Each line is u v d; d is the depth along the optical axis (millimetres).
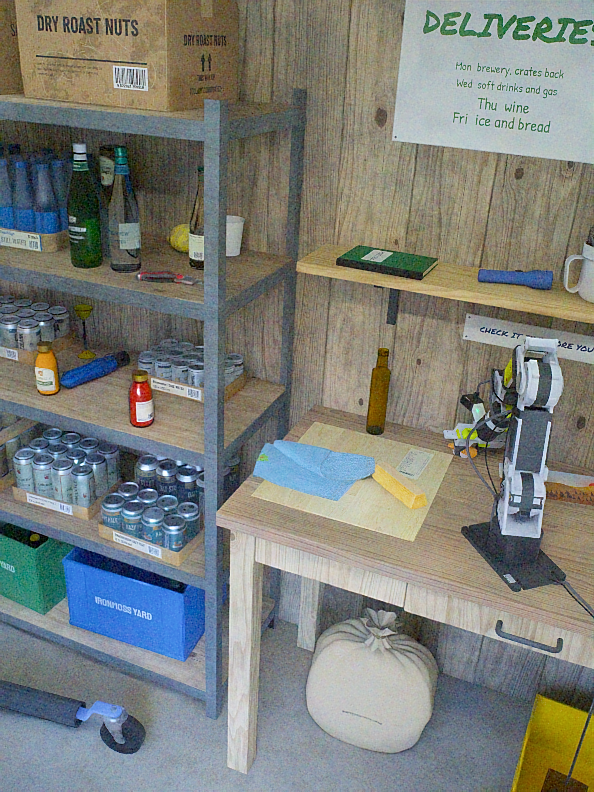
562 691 2240
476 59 1655
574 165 1665
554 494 1790
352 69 1768
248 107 1734
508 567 1523
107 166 1970
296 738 2147
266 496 1719
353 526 1639
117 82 1584
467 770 2079
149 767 2036
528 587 1477
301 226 1976
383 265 1753
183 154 2025
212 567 1941
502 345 1891
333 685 2036
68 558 2255
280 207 1978
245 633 1809
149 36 1514
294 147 1880
